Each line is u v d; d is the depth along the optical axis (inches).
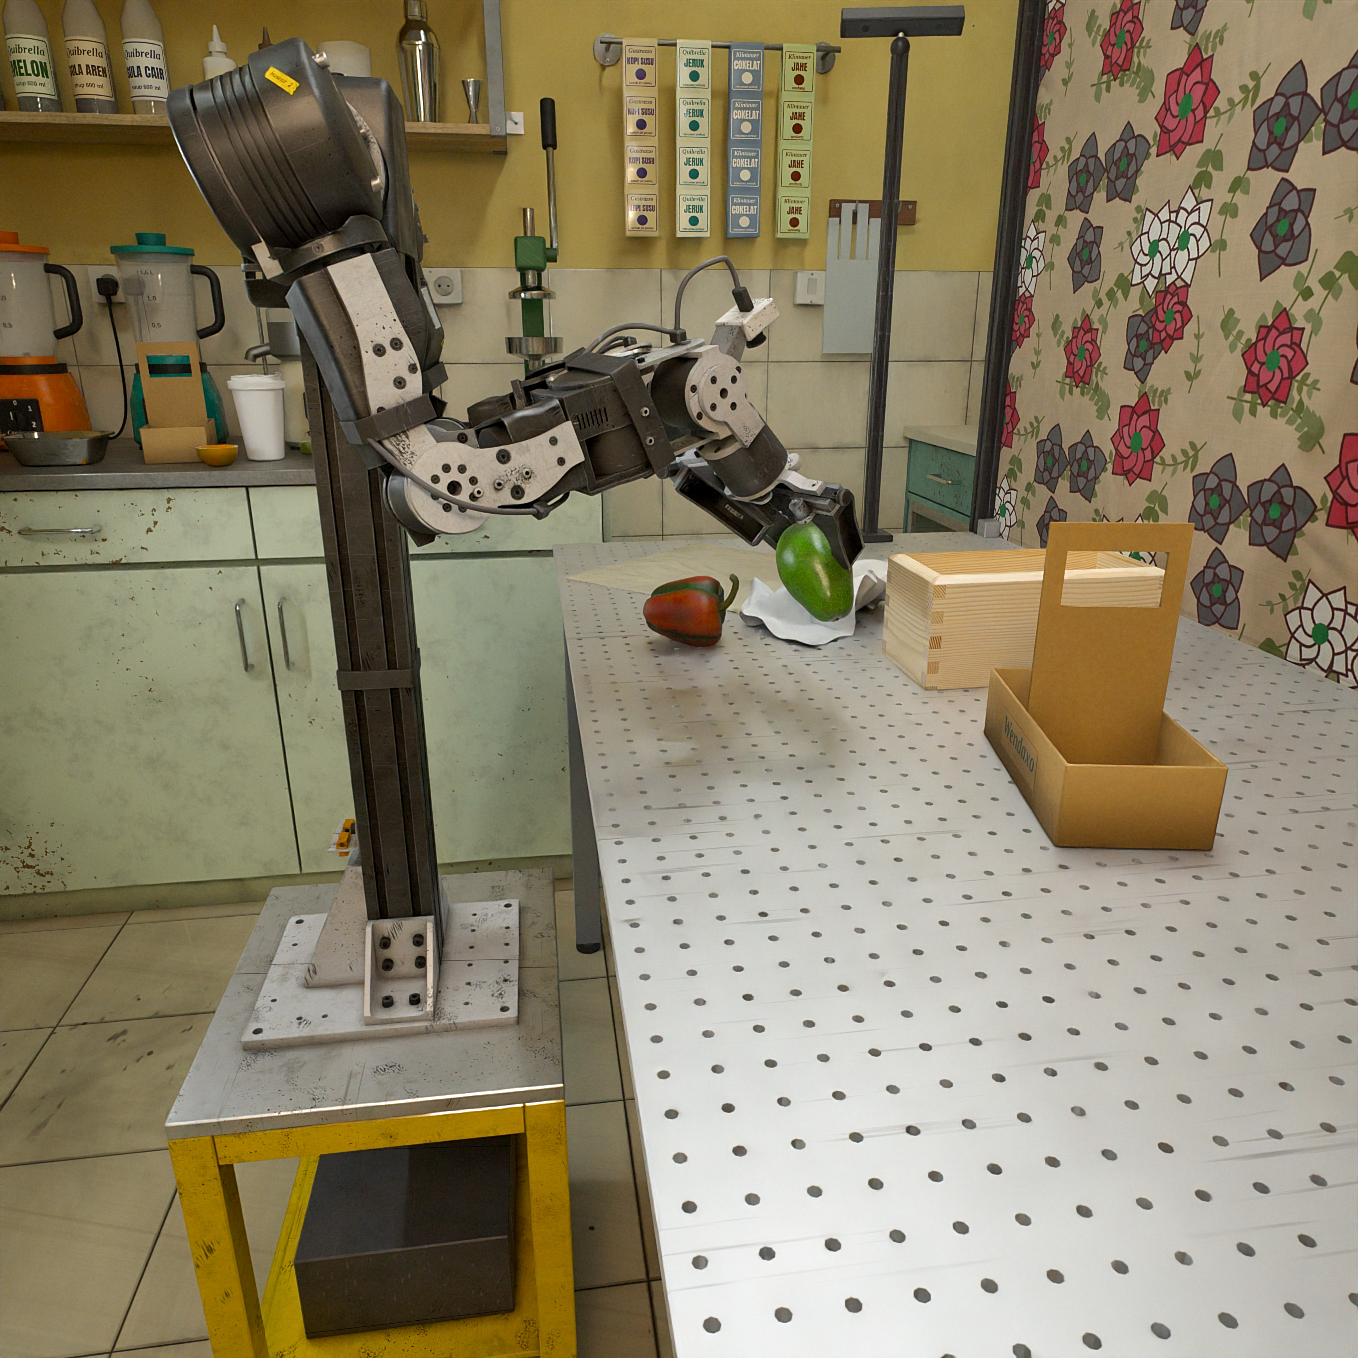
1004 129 88.20
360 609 32.88
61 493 64.72
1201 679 38.91
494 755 74.98
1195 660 41.15
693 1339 13.47
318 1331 37.83
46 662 68.03
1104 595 37.60
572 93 82.41
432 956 36.03
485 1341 37.89
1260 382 41.75
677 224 83.84
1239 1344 13.40
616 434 27.99
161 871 74.11
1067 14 54.69
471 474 25.69
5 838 71.58
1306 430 39.43
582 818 67.96
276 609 69.13
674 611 41.67
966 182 89.17
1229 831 27.11
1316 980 20.89
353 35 78.89
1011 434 63.35
